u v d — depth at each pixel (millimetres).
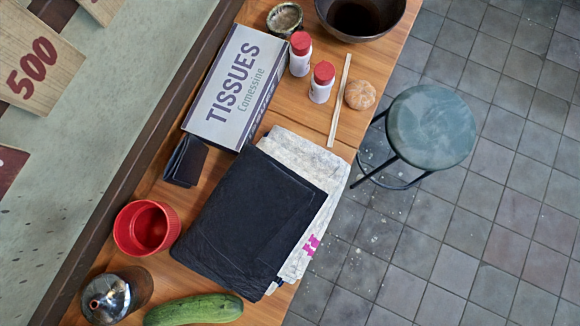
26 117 283
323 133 571
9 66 221
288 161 504
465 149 897
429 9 1676
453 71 1597
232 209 477
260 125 573
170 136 528
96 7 267
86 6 258
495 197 1458
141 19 366
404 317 1348
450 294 1366
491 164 1491
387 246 1411
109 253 504
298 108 580
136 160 459
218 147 548
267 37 545
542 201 1455
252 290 483
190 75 497
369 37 525
